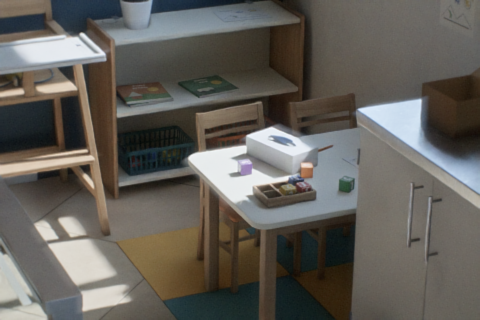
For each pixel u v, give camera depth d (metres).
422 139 3.745
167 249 5.079
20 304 4.690
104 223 5.170
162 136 5.815
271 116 5.967
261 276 4.300
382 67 5.117
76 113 5.631
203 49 5.744
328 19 5.470
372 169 3.940
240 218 4.663
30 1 5.180
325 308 4.683
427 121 3.855
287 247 5.107
